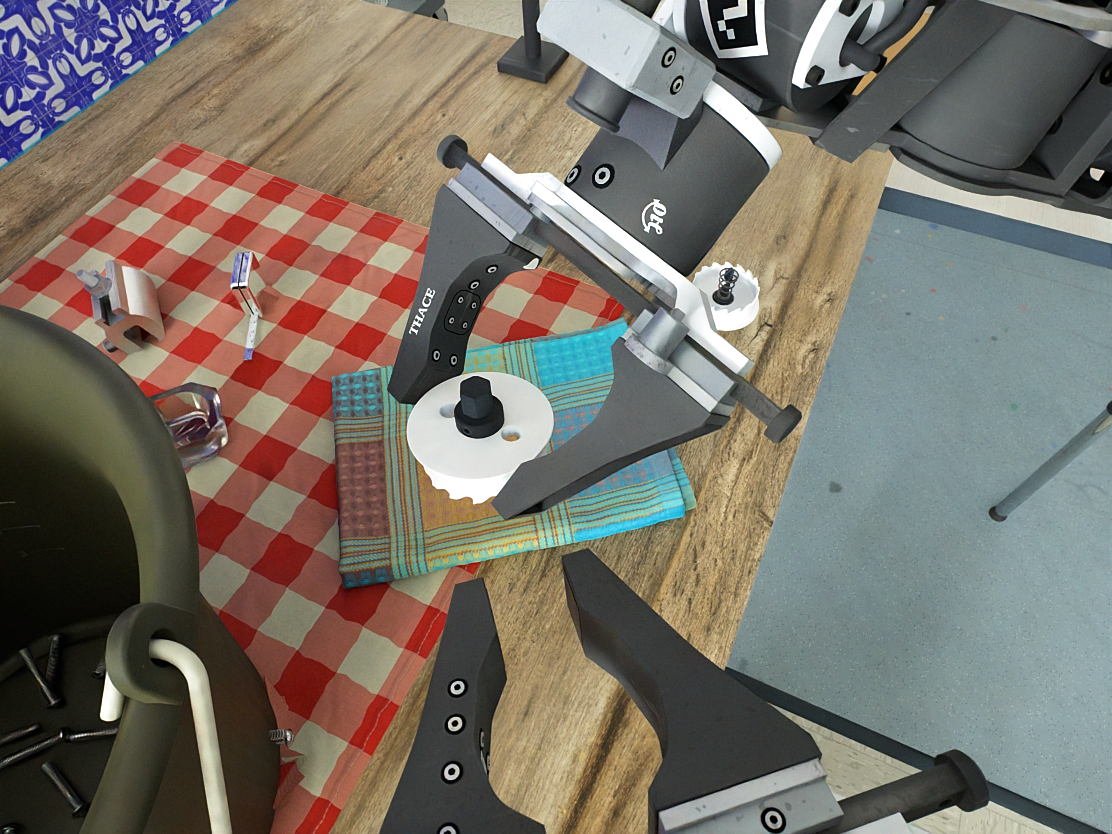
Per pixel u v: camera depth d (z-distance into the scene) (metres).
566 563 0.216
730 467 0.495
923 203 0.830
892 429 1.470
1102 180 0.304
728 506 0.478
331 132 0.718
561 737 0.400
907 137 0.254
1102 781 1.105
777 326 0.566
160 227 0.641
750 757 0.167
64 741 0.390
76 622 0.434
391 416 0.507
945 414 1.488
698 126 0.218
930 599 1.269
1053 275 1.705
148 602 0.191
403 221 0.641
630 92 0.192
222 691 0.299
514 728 0.403
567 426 0.500
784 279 0.594
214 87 0.766
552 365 0.529
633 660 0.192
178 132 0.722
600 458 0.240
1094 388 1.519
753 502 0.480
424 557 0.444
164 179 0.679
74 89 0.729
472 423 0.266
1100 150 0.250
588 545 0.464
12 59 0.668
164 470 0.228
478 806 0.163
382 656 0.426
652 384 0.233
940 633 1.236
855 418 1.486
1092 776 1.109
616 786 0.386
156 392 0.538
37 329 0.261
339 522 0.458
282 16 0.846
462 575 0.453
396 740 0.401
